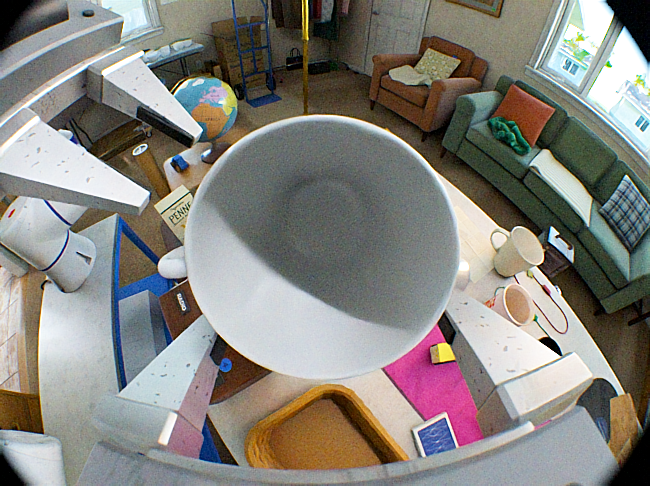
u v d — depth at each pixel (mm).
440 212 64
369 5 2081
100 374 389
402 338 76
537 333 361
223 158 58
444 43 1631
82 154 55
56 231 405
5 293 1002
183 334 79
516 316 333
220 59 2239
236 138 1145
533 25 973
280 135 62
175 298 335
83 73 58
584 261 1045
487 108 1419
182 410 50
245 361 292
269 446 273
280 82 2643
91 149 1901
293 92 2473
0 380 636
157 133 2063
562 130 1189
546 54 1089
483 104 1353
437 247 74
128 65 73
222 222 87
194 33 1941
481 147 1428
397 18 1968
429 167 56
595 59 742
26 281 1091
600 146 952
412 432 284
